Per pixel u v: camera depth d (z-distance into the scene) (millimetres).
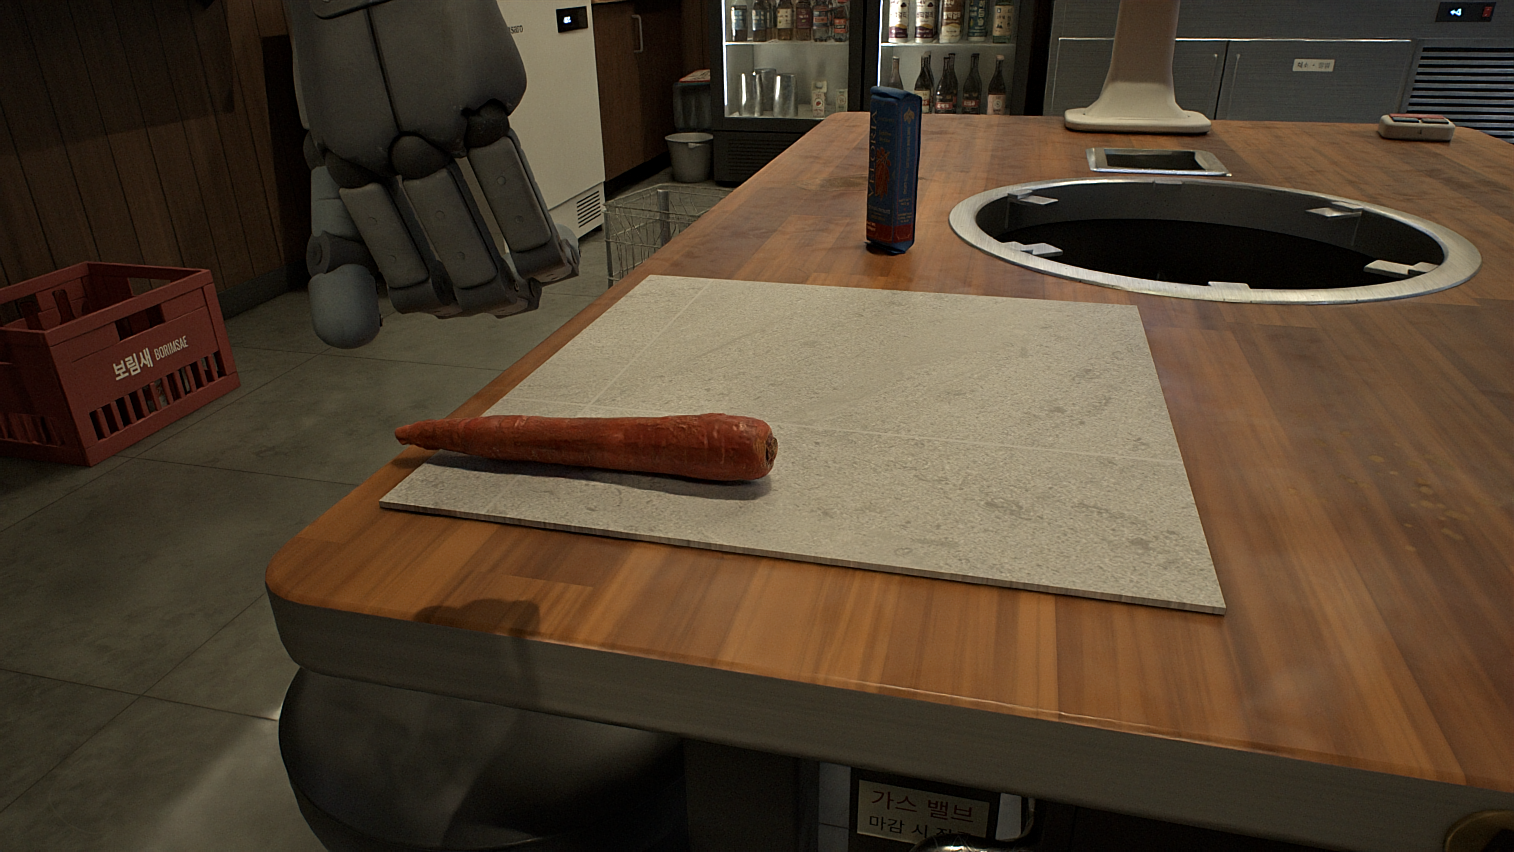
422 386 2340
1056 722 281
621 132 4113
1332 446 432
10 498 1869
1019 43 3793
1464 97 3460
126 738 1284
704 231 785
